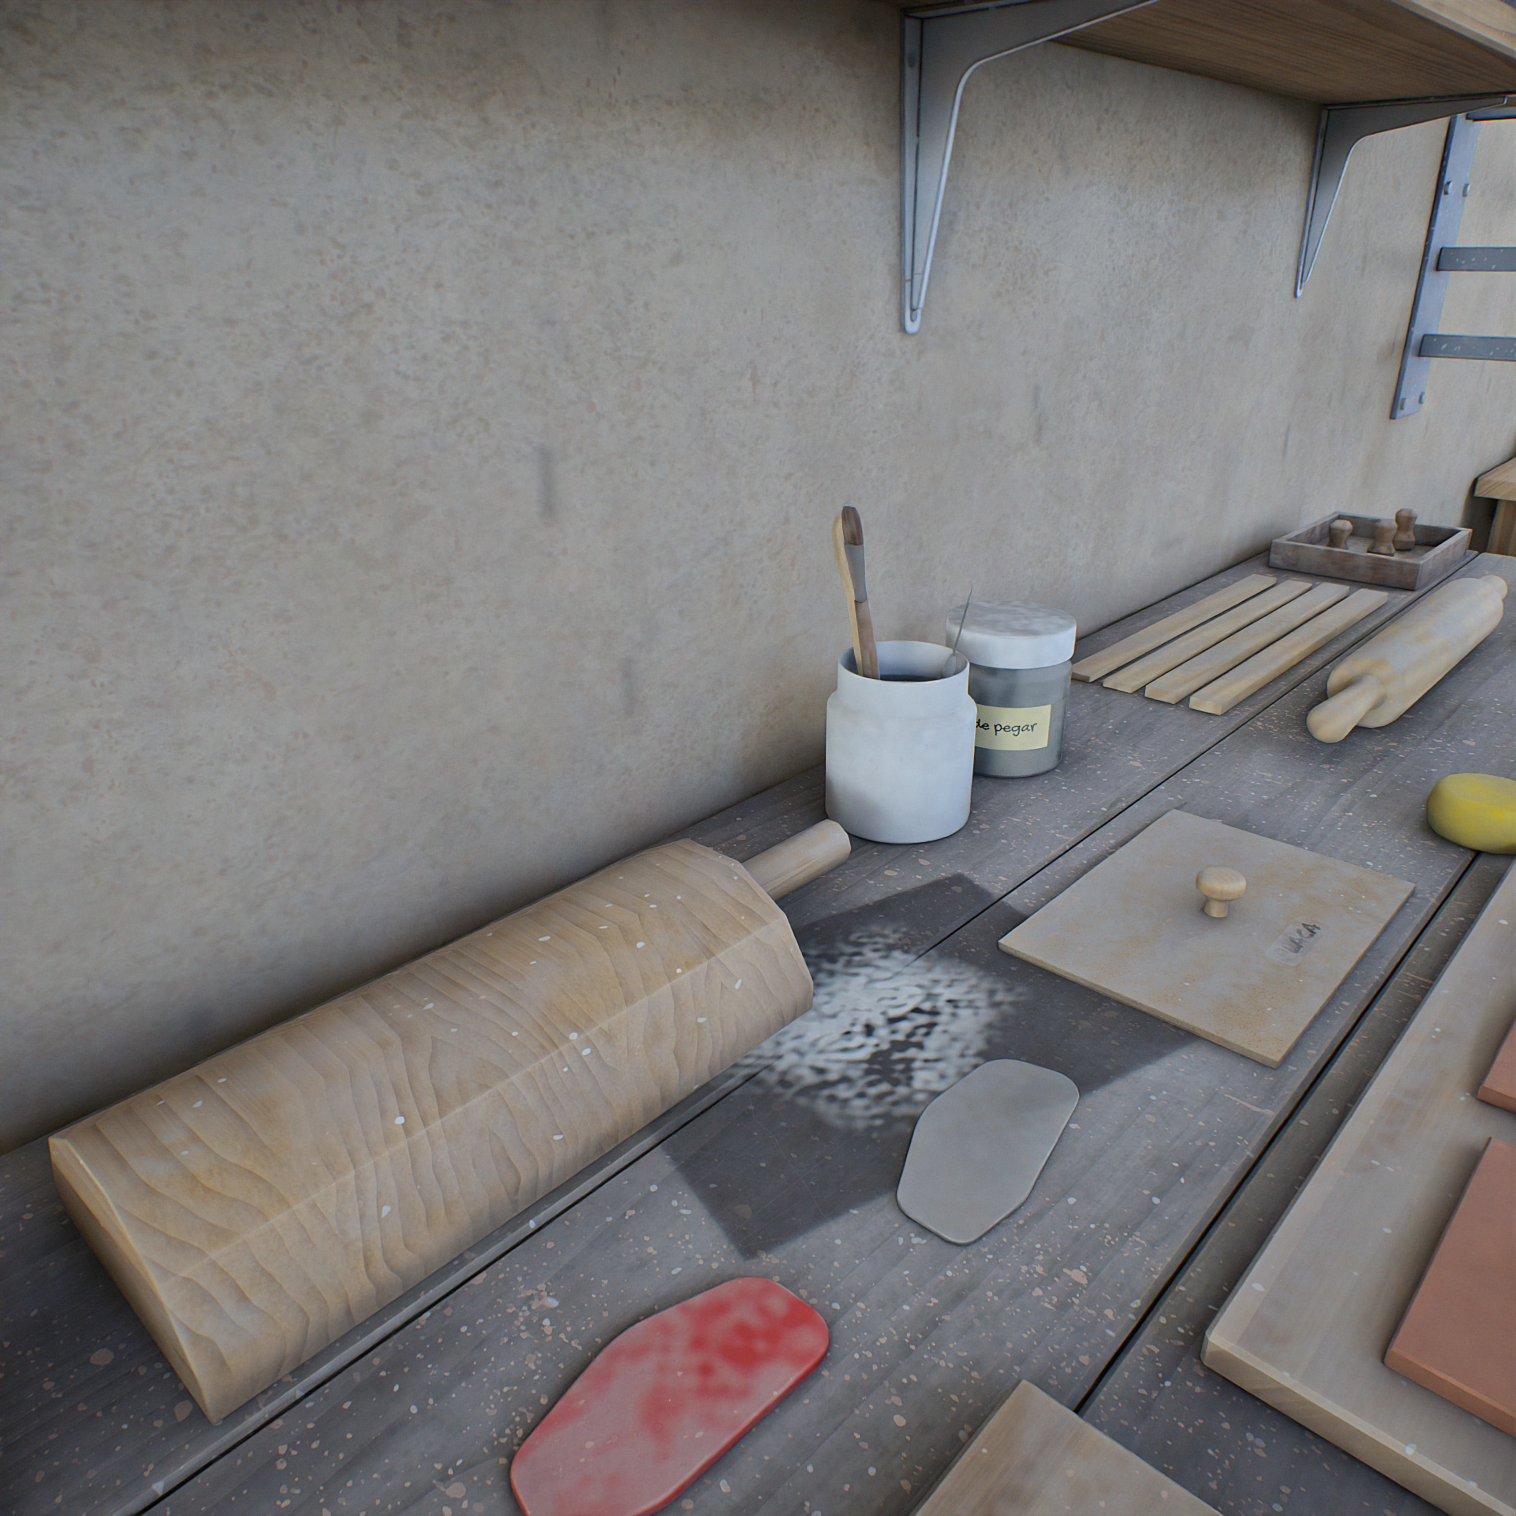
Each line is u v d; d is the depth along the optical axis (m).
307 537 0.491
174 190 0.418
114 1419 0.347
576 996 0.455
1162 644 1.014
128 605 0.445
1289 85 0.998
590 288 0.563
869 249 0.705
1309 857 0.650
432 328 0.507
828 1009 0.530
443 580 0.547
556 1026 0.443
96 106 0.393
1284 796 0.733
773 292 0.655
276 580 0.486
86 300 0.407
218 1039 0.525
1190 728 0.837
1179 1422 0.344
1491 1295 0.356
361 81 0.456
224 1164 0.366
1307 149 1.143
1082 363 0.931
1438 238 1.508
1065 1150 0.448
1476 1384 0.329
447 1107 0.406
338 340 0.478
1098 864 0.655
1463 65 0.890
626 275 0.577
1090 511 1.011
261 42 0.426
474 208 0.507
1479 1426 0.325
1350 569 1.196
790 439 0.699
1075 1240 0.407
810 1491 0.326
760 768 0.765
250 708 0.493
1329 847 0.670
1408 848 0.668
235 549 0.470
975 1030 0.517
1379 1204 0.401
